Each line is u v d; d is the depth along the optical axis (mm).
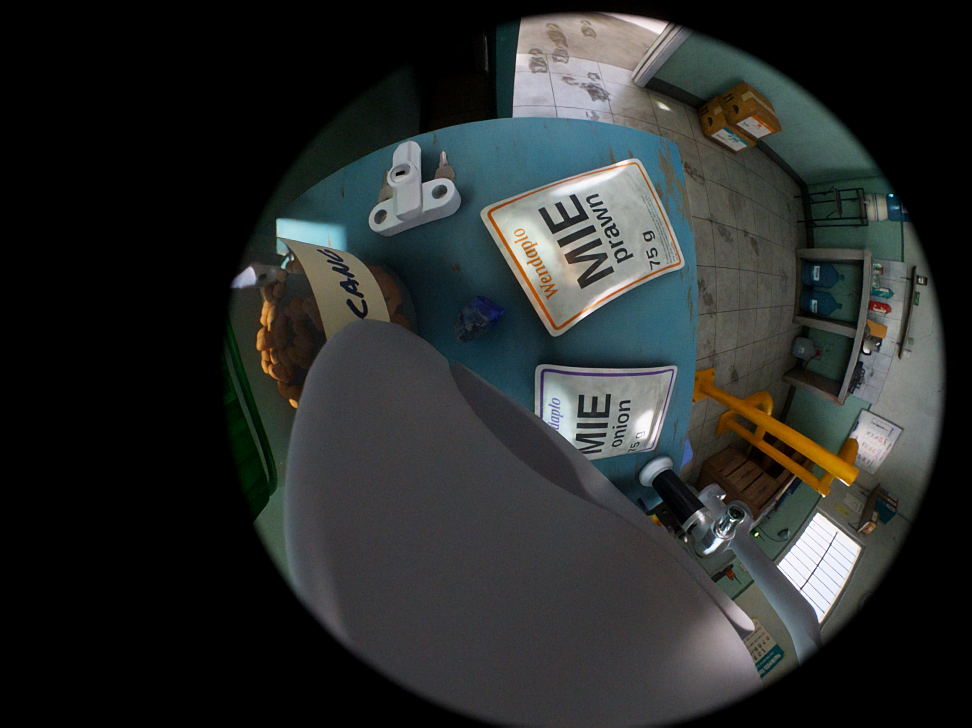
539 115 473
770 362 1613
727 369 1361
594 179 111
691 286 191
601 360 188
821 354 1451
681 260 165
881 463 747
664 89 457
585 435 182
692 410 1368
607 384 175
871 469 864
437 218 103
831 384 1381
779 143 588
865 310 749
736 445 1921
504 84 150
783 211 1055
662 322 194
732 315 1196
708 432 1563
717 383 1370
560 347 172
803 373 1745
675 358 216
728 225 945
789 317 1530
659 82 410
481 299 122
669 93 482
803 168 723
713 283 1054
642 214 130
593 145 113
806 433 1867
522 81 351
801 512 1212
